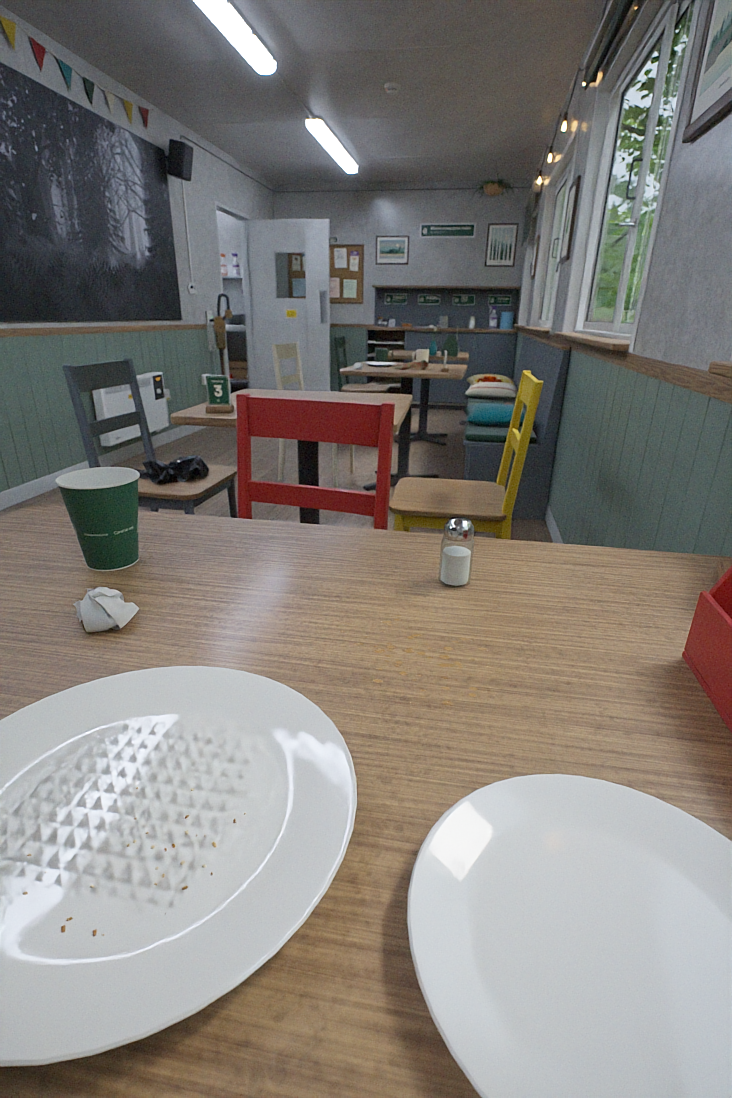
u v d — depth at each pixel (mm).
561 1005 249
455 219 6504
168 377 4767
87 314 3695
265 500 1345
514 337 6338
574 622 580
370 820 348
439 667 501
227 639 538
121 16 2959
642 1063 230
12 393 3156
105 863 310
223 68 3566
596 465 2053
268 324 6504
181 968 255
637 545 1509
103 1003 241
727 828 347
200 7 2715
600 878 307
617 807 344
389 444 1203
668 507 1310
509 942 274
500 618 585
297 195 6697
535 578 676
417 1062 235
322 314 6375
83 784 361
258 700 432
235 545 757
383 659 511
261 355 6653
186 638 539
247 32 3000
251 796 355
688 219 1357
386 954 275
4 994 245
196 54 3379
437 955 261
